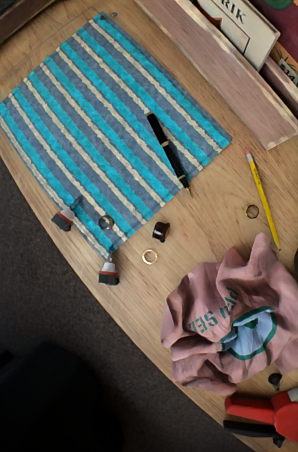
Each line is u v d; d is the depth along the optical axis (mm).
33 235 1220
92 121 408
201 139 406
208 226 398
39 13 433
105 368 1153
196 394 369
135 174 400
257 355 333
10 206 1232
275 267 388
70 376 981
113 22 426
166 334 308
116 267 390
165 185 399
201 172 406
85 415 887
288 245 396
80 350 1162
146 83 415
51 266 1206
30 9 395
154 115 400
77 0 436
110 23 426
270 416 331
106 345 1168
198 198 402
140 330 380
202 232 397
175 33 386
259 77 286
